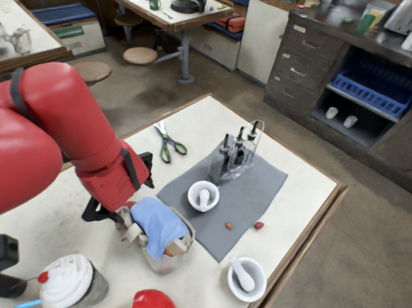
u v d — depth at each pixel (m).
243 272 0.533
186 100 2.244
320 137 2.056
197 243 0.624
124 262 0.576
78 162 0.288
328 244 1.404
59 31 2.274
